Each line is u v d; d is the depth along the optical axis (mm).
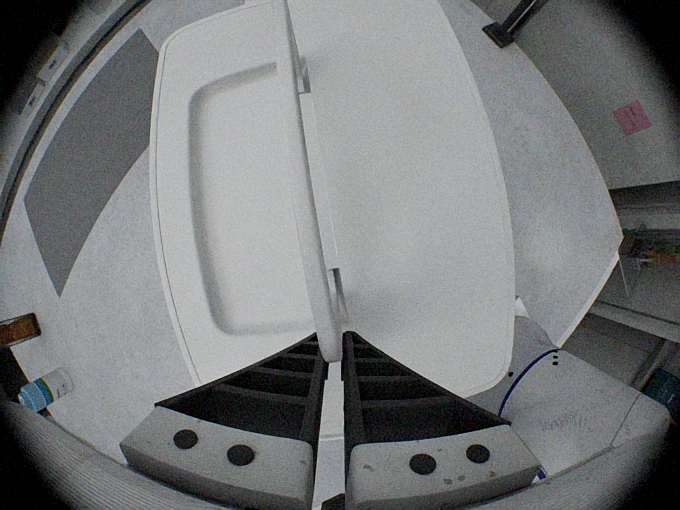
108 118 304
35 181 303
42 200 311
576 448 119
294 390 58
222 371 117
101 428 382
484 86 323
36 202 310
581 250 361
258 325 122
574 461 112
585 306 378
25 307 338
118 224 331
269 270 121
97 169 315
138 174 323
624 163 347
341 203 110
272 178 117
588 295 373
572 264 363
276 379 58
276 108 113
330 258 113
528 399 211
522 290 363
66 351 355
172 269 110
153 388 366
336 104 104
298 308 124
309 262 60
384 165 108
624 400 112
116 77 292
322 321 61
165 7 275
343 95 104
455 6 299
